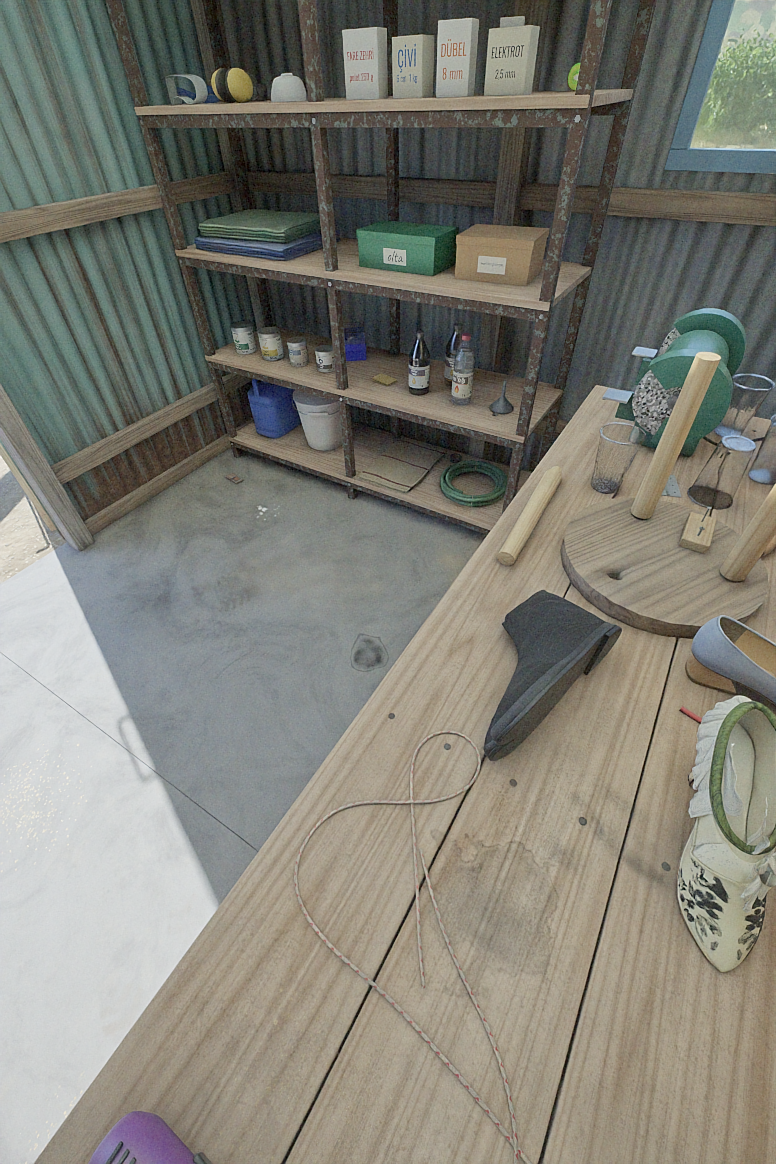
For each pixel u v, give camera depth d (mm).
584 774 573
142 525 2340
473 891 494
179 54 1918
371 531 2256
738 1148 371
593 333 1917
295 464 2503
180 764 1504
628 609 707
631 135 1534
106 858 1325
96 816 1403
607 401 1219
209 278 2369
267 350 2248
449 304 1582
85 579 2091
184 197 2073
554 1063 406
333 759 594
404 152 1888
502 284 1562
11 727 1610
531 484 981
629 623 720
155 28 1824
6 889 1281
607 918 475
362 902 489
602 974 445
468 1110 389
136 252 2052
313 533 2259
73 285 1903
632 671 669
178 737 1567
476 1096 392
